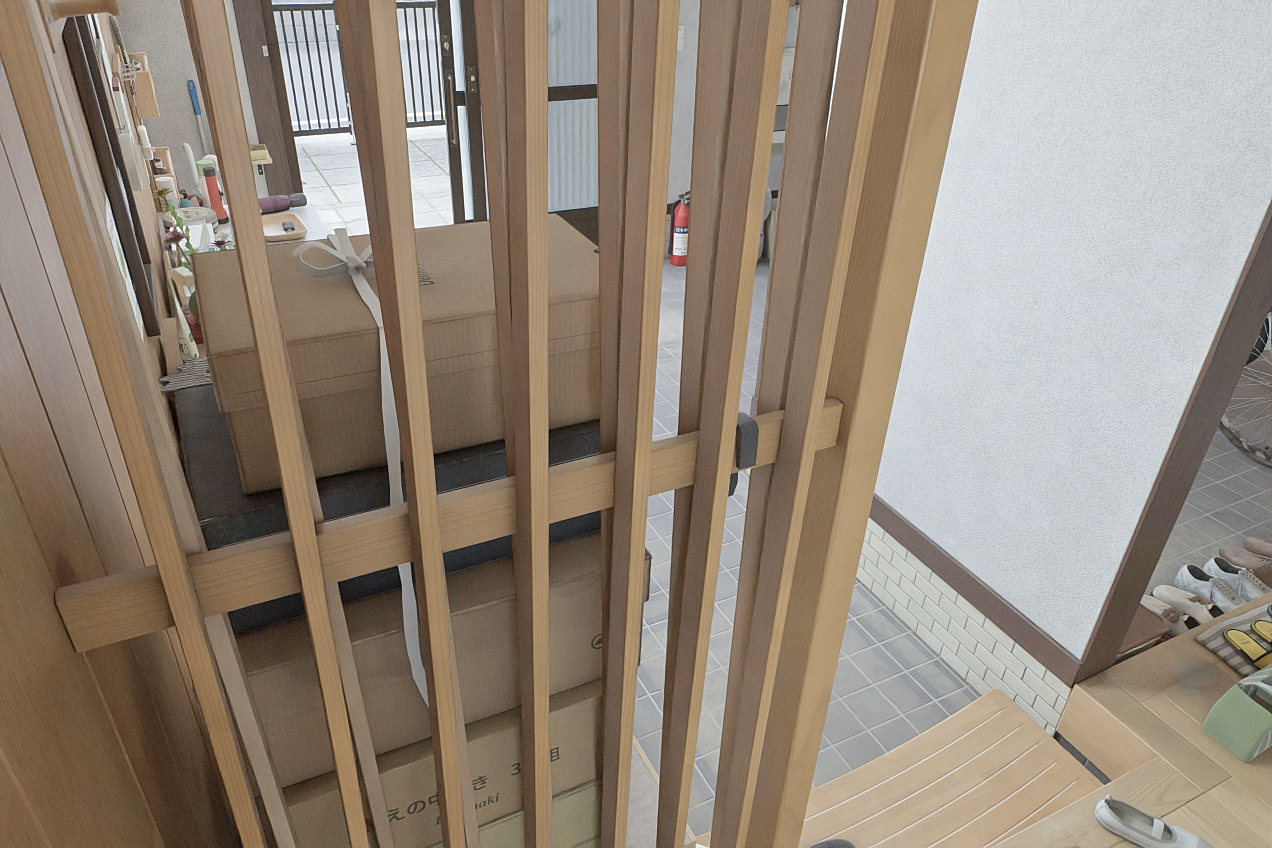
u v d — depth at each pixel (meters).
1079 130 1.785
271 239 2.678
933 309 2.253
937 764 2.043
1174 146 1.622
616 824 0.729
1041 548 2.102
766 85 0.457
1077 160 1.804
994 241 2.035
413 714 0.699
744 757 0.786
